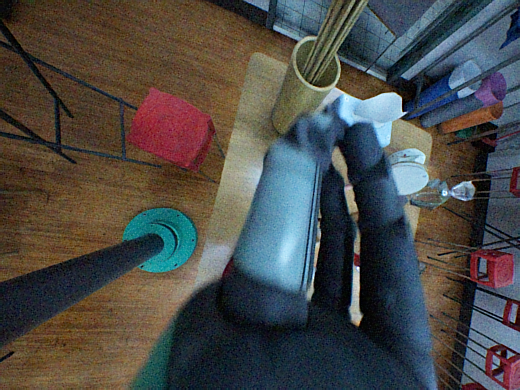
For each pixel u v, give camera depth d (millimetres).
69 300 364
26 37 769
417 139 385
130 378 897
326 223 79
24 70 770
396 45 1297
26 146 777
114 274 493
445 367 1510
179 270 946
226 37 984
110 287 868
